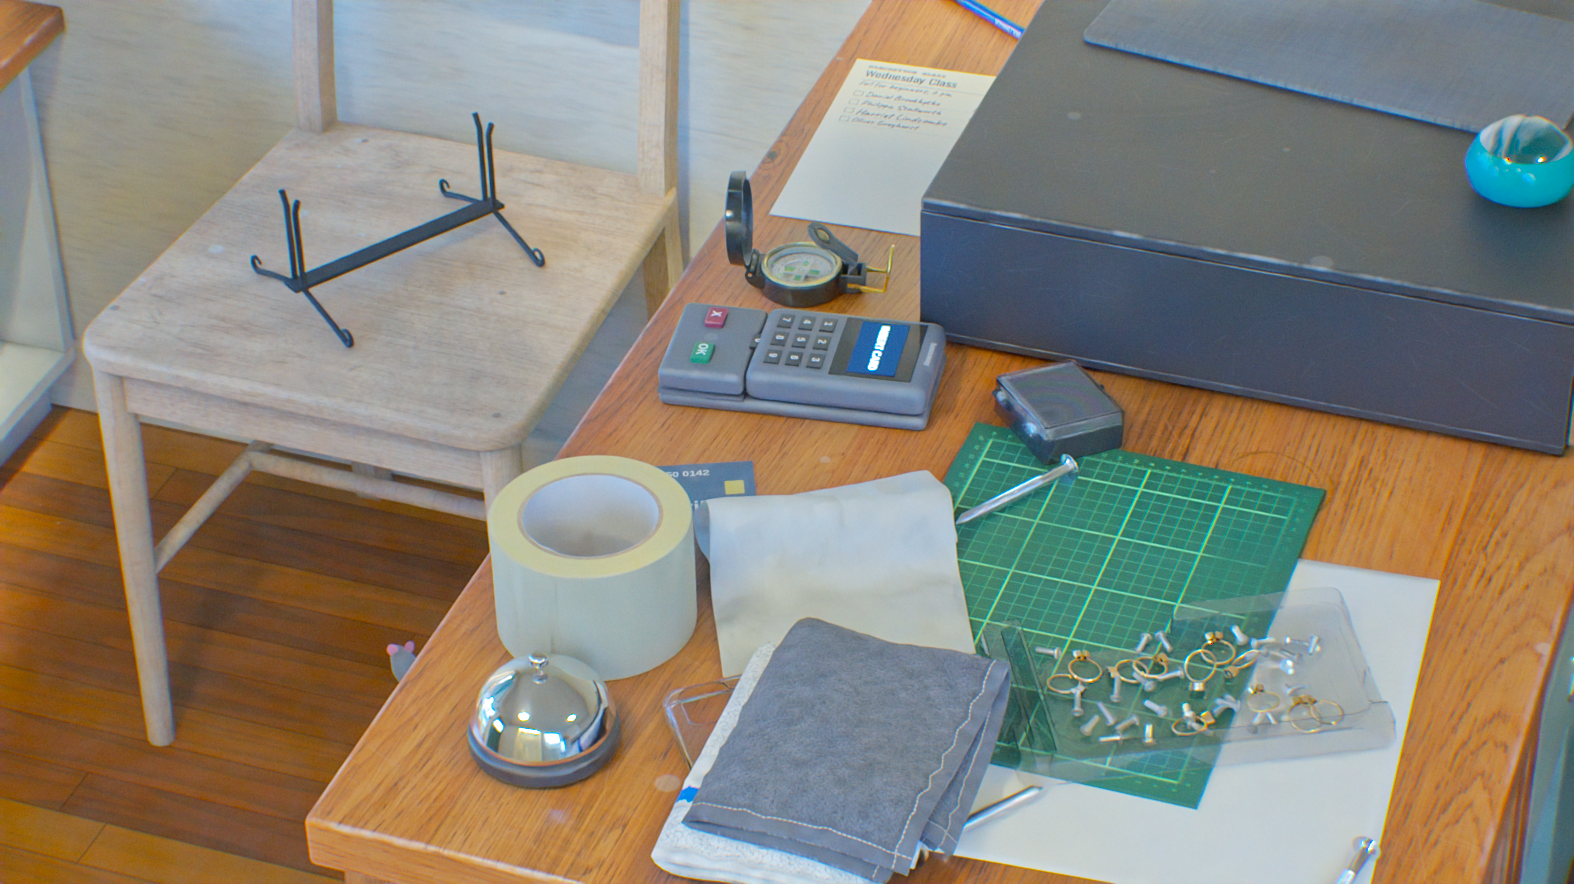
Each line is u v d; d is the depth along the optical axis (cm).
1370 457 224.0
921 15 269.2
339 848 200.0
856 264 238.6
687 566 208.4
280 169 341.6
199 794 340.5
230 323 321.1
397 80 351.9
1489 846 195.8
